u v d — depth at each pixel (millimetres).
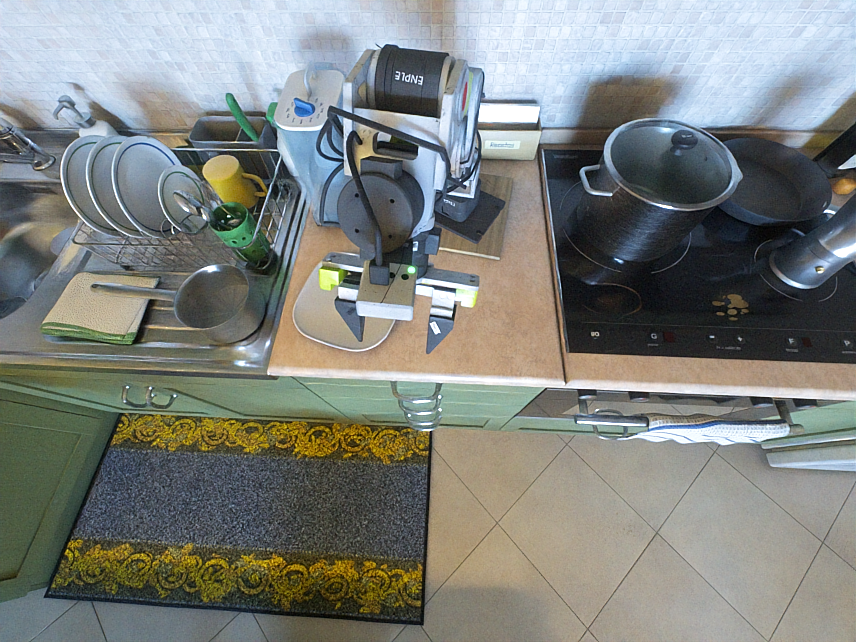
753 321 657
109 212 695
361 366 642
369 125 250
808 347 632
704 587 1206
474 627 1174
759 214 759
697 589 1204
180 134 910
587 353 643
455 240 749
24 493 1146
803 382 611
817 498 1313
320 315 679
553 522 1299
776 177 804
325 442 1434
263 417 1333
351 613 1190
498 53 715
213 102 841
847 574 1212
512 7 645
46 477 1208
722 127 833
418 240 332
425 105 271
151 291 680
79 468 1310
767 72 721
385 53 265
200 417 1485
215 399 1091
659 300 680
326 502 1340
